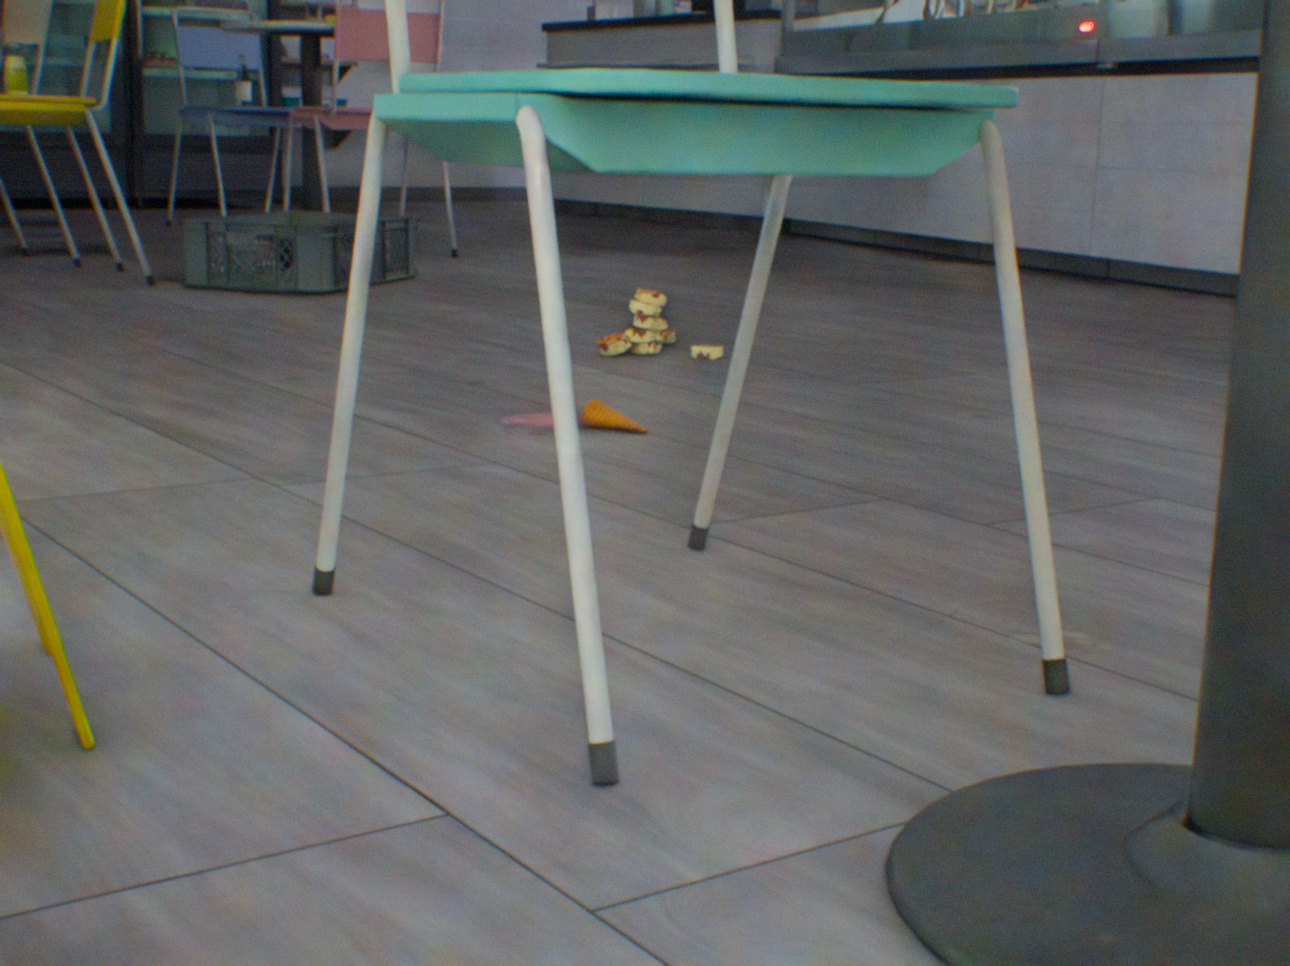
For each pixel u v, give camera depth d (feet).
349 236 14.374
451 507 6.419
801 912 3.166
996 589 5.459
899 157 4.373
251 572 5.430
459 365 10.176
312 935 3.027
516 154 4.136
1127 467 7.549
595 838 3.471
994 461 7.608
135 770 3.767
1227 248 15.485
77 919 3.064
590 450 7.619
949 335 12.351
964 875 3.197
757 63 23.674
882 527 6.277
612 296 14.545
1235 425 3.004
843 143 4.274
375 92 29.950
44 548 5.661
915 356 11.134
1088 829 3.355
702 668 4.582
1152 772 3.755
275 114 21.337
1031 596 5.387
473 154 4.367
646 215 26.482
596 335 11.808
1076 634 4.987
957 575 5.620
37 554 5.582
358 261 4.698
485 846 3.419
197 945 2.980
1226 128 15.414
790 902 3.206
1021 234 18.382
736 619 5.049
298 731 4.033
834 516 6.436
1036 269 18.581
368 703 4.239
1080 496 6.911
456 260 17.909
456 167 31.114
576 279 16.063
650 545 5.916
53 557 5.550
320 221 15.946
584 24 26.911
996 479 7.210
